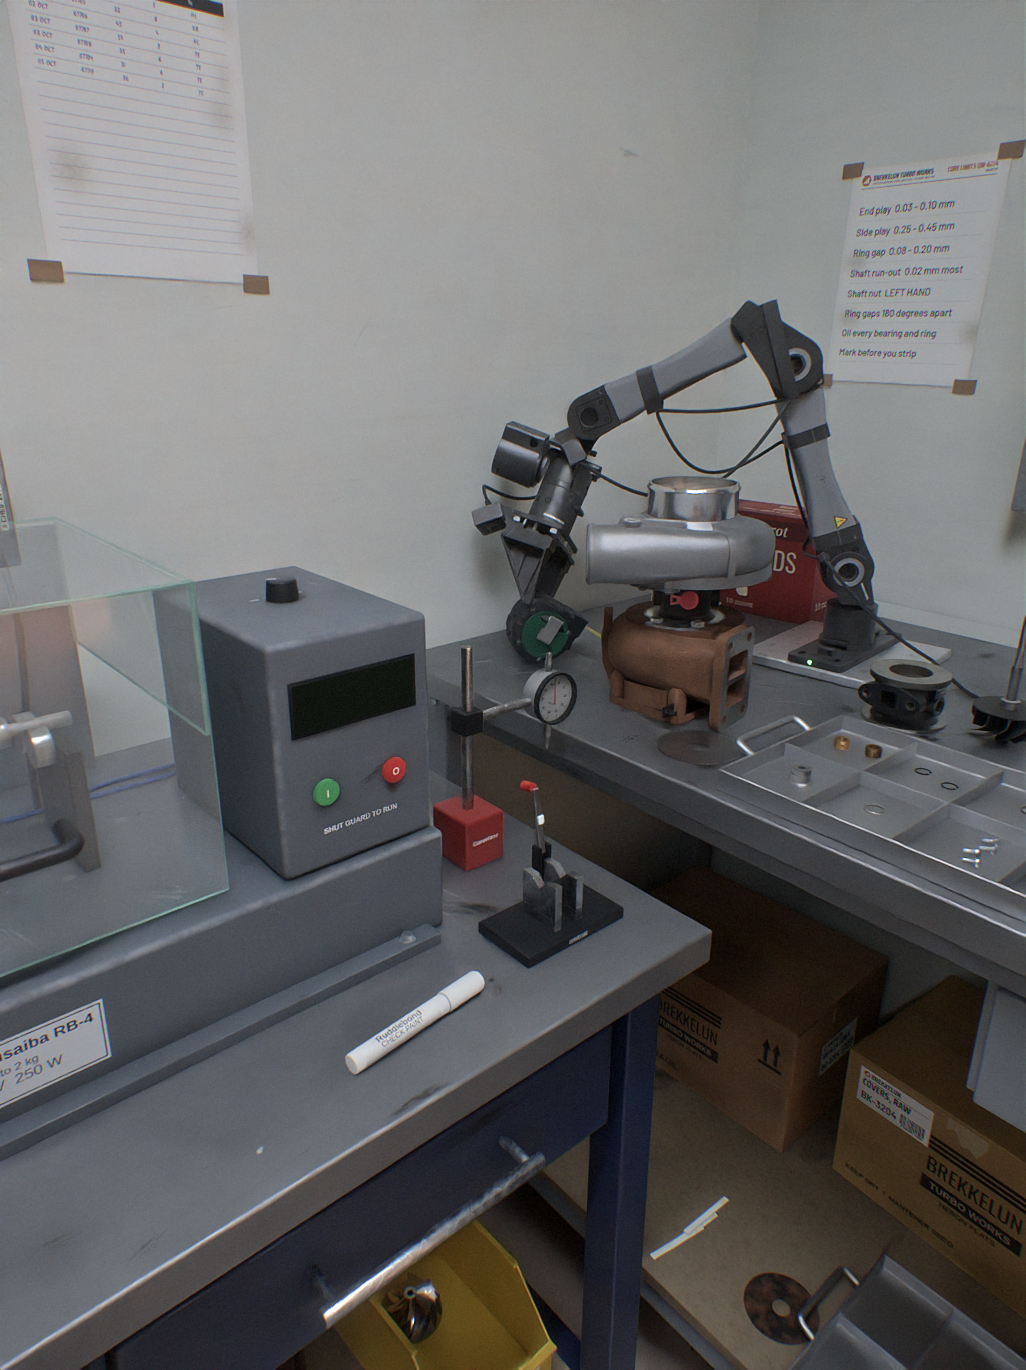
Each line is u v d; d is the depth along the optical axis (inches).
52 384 37.37
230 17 37.98
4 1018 24.78
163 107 37.27
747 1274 47.68
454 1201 30.85
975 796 35.06
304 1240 26.81
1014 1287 46.02
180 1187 24.19
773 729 39.19
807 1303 45.16
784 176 57.04
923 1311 45.99
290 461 44.67
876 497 57.02
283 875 29.96
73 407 38.07
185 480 41.72
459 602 53.72
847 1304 45.70
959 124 49.40
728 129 57.20
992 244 49.34
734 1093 56.14
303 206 41.84
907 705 40.85
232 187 39.67
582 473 49.14
